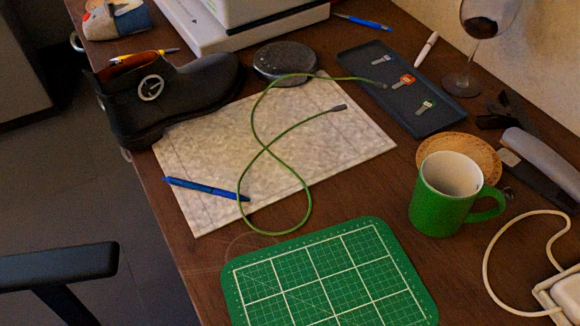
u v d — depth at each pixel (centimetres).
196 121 75.3
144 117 67.8
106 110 65.9
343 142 71.5
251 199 64.4
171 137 72.9
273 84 78.1
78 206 155.4
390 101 77.8
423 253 58.7
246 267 57.5
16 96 165.1
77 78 202.4
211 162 69.2
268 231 61.4
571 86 70.3
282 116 75.8
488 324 52.5
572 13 65.7
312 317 53.0
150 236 147.1
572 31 66.8
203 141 72.1
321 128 73.7
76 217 152.4
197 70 73.9
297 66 79.5
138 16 90.8
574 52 67.7
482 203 63.8
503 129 73.4
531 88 77.0
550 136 72.2
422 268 57.3
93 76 59.9
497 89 80.0
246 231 61.4
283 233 60.6
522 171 66.5
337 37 91.5
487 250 58.4
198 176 67.4
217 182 66.5
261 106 77.5
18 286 64.8
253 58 82.5
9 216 153.2
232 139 72.3
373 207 63.7
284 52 82.5
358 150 70.4
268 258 58.3
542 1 69.1
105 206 155.3
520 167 67.0
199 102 73.6
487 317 53.0
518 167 67.0
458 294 55.0
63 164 168.4
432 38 88.6
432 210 55.9
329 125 74.1
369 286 55.5
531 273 56.6
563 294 50.2
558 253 58.4
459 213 55.3
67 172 165.7
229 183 66.4
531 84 76.7
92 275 65.7
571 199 61.0
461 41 87.2
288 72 78.7
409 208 61.3
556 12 67.8
